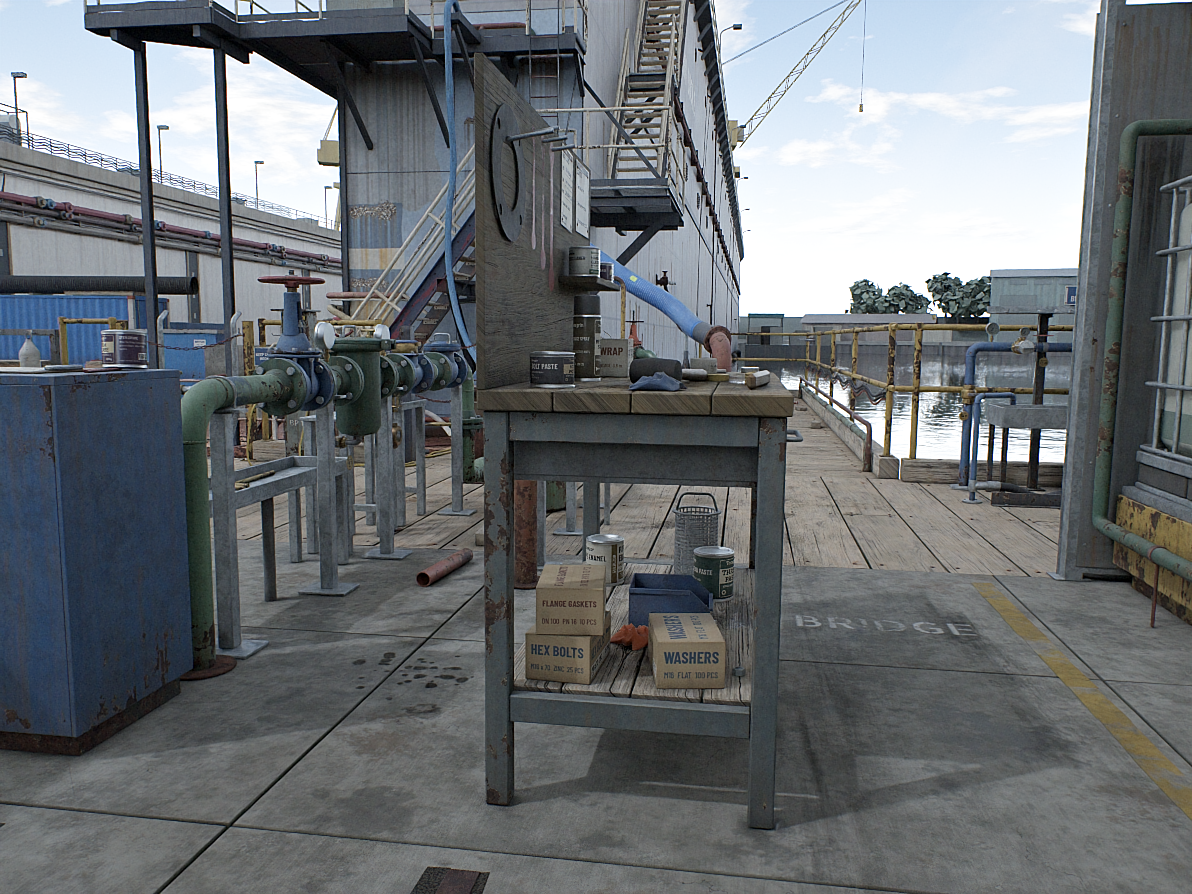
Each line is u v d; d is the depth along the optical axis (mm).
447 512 4963
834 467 6955
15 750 2111
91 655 2081
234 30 13068
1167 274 3329
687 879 1634
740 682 1922
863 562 3981
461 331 13053
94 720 2097
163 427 2316
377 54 14555
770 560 1733
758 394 1701
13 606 2028
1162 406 3572
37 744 2096
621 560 2675
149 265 13702
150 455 2269
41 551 2000
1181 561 2883
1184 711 2400
